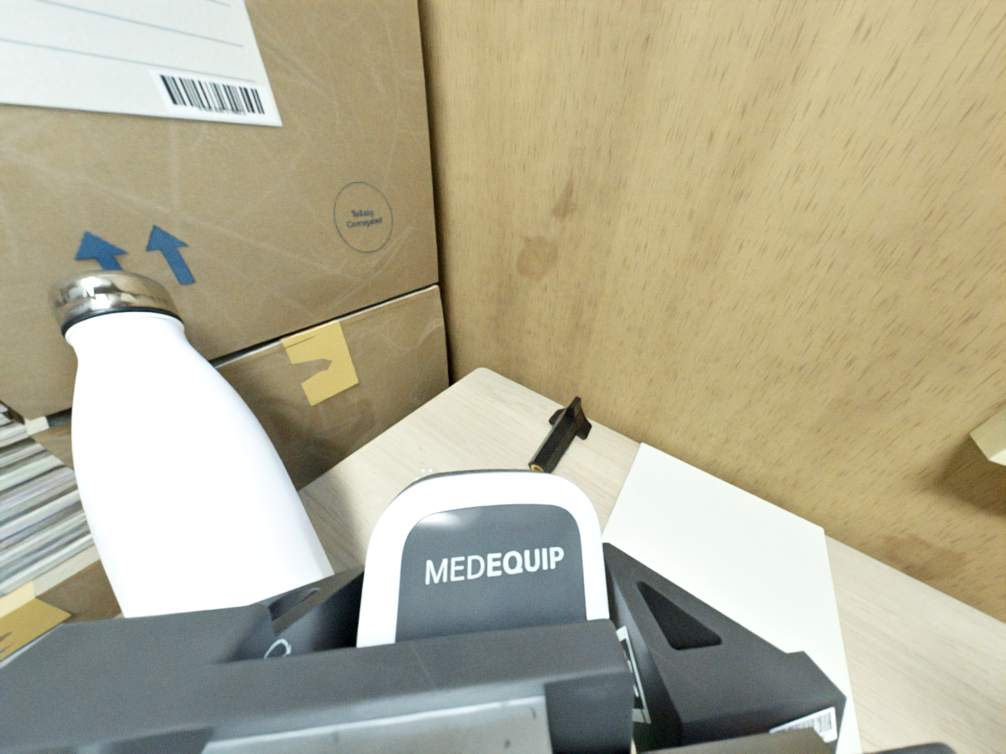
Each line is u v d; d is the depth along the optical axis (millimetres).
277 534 154
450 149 333
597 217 280
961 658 216
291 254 245
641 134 234
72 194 157
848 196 190
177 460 139
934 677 207
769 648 64
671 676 60
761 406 274
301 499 273
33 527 284
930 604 242
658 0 198
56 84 143
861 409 235
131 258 181
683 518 281
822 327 226
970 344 190
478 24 263
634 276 285
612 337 326
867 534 273
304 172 231
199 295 211
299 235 244
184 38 166
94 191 162
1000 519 219
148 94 163
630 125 236
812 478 277
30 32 134
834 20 165
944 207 173
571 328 350
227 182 200
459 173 341
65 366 177
